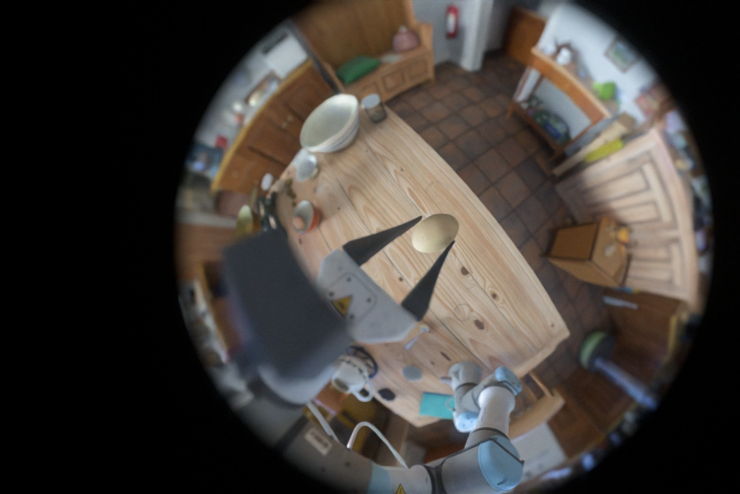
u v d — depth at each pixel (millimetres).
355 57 734
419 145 454
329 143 341
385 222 444
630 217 630
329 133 430
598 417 488
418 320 136
